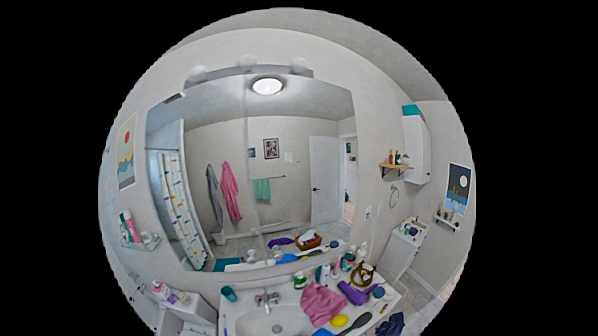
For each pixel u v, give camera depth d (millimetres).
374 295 361
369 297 390
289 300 534
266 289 614
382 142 574
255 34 183
